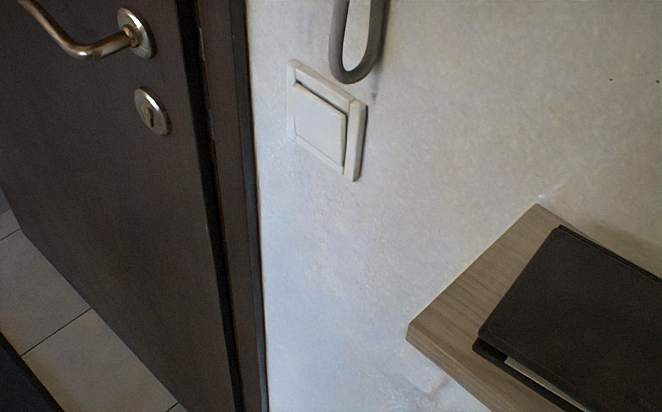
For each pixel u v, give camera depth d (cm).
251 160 67.3
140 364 153.7
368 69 45.8
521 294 35.4
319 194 62.0
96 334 158.2
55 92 91.3
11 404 145.2
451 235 51.1
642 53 32.6
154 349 135.6
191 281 93.2
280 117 59.7
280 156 63.4
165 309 111.9
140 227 96.8
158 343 129.9
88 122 88.1
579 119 37.2
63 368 152.2
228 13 53.7
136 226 98.0
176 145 71.2
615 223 39.3
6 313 160.9
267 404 109.9
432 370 64.6
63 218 130.7
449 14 39.8
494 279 38.5
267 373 102.1
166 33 59.3
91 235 121.5
